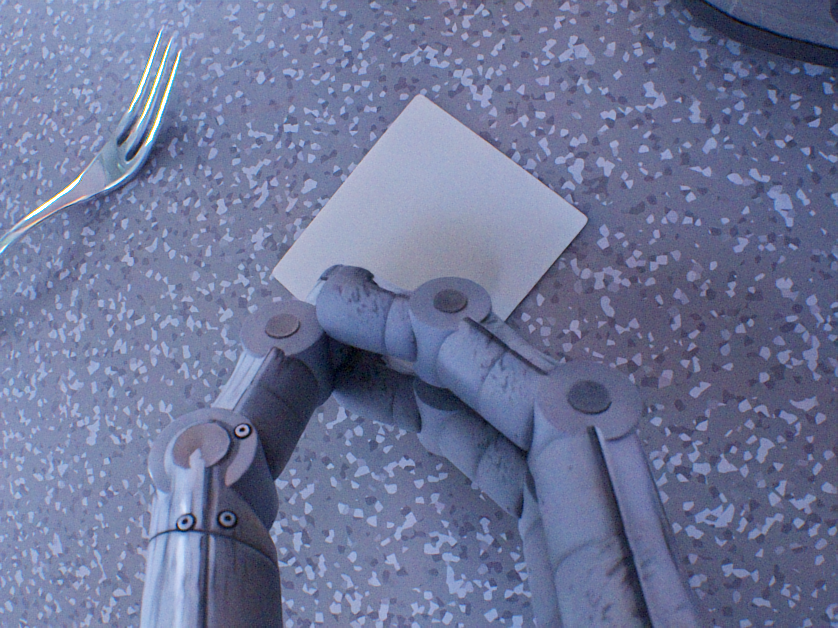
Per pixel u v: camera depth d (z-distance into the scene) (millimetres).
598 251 161
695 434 150
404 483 166
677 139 160
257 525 104
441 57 179
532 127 170
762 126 154
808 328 146
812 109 152
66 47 219
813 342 145
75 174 209
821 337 145
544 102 170
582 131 166
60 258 206
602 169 164
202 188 194
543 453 102
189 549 95
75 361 199
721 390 149
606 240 161
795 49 142
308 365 134
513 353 113
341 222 178
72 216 207
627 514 89
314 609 168
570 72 169
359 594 165
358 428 171
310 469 173
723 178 155
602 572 82
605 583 81
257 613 92
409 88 181
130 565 184
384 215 173
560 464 97
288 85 191
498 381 111
